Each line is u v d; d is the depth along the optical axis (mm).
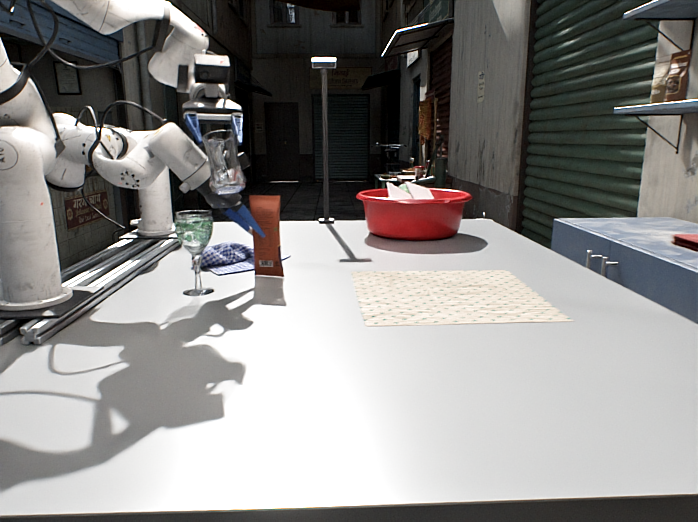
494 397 664
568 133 3005
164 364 767
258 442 569
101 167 1097
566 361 769
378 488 493
